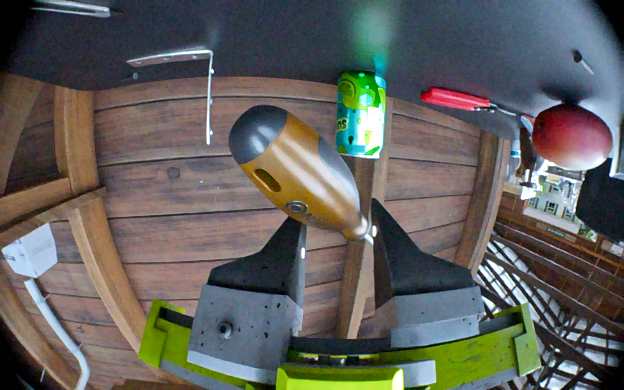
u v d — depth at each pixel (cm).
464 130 59.1
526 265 394.1
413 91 26.9
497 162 58.7
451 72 16.8
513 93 16.1
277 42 15.0
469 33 9.1
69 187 19.6
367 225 11.6
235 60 18.4
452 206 67.3
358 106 22.3
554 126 12.2
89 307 32.1
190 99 31.9
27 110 9.6
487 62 12.1
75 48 6.5
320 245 51.2
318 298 56.6
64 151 18.0
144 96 28.0
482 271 366.7
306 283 53.4
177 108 31.5
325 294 57.0
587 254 216.1
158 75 18.2
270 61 19.6
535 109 17.6
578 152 10.3
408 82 23.3
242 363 5.1
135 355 40.8
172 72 18.5
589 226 49.3
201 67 18.9
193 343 5.5
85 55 8.1
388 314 6.7
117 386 26.8
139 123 29.3
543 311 260.8
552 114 12.3
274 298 6.6
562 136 11.5
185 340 6.4
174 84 29.7
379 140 24.1
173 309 8.1
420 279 6.7
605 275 136.2
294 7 9.8
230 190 39.9
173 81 29.4
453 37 10.4
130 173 31.1
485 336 5.3
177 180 35.4
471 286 6.1
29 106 9.8
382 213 10.1
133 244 34.7
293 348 6.6
